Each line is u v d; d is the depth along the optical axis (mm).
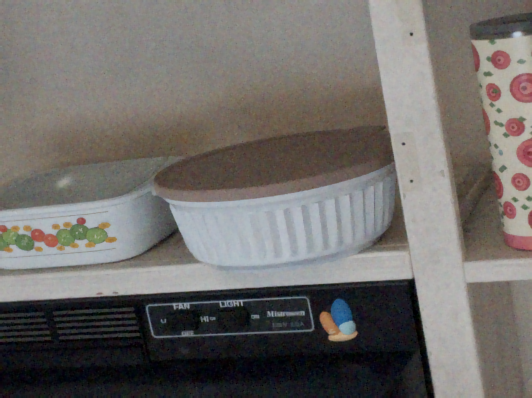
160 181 999
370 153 975
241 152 1075
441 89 1207
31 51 1342
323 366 993
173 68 1293
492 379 1123
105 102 1331
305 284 999
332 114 1251
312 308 998
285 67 1253
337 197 942
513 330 1243
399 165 942
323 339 1003
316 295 993
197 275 1029
